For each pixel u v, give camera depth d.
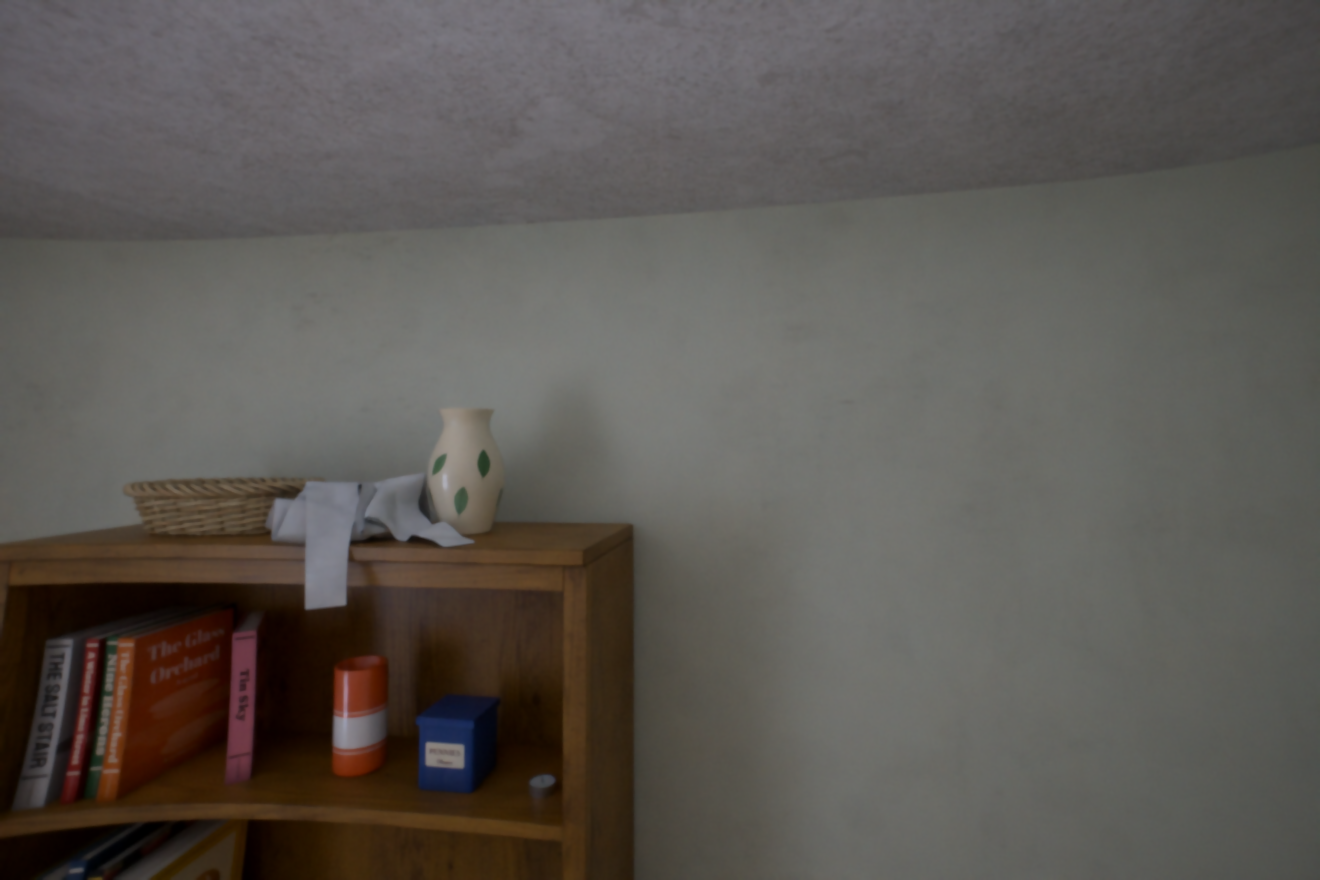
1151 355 1.022
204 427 1.329
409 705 1.209
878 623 1.092
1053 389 1.045
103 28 0.694
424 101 0.781
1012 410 1.056
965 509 1.068
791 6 0.614
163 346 1.346
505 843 1.174
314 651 1.245
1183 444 1.014
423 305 1.245
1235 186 1.008
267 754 1.161
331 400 1.280
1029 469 1.051
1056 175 1.020
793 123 0.835
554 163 0.949
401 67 0.712
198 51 0.706
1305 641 0.993
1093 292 1.036
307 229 1.255
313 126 0.847
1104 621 1.032
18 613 1.065
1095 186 1.037
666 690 1.157
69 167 1.024
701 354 1.148
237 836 1.191
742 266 1.135
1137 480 1.024
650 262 1.165
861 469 1.097
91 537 1.086
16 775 1.105
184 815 1.033
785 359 1.121
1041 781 1.048
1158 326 1.021
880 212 1.094
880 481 1.092
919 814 1.080
